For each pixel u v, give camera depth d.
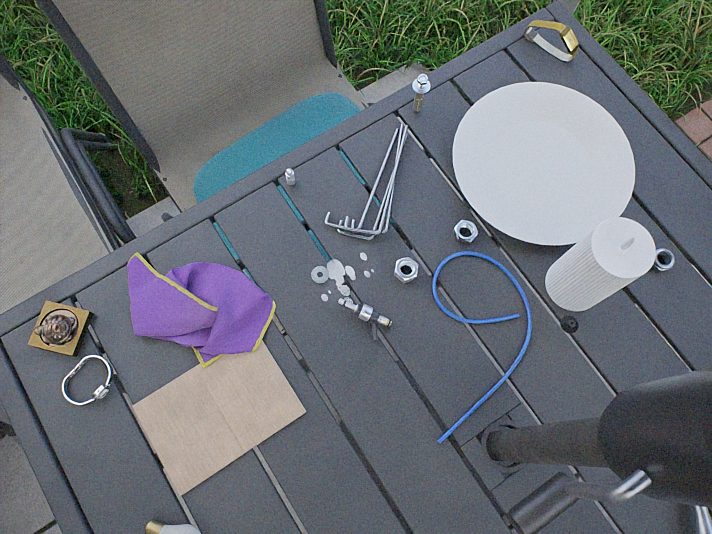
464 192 0.795
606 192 0.808
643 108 0.867
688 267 0.790
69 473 0.693
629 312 0.768
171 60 1.013
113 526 0.675
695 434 0.276
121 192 1.595
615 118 0.862
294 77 1.193
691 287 0.781
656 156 0.843
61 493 0.685
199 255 0.782
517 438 0.608
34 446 0.701
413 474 0.699
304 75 1.200
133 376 0.730
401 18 1.732
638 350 0.752
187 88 1.072
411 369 0.739
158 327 0.728
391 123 0.852
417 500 0.690
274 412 0.715
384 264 0.783
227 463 0.696
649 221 0.810
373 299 0.767
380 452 0.707
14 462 1.368
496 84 0.877
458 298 0.770
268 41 1.104
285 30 1.108
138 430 0.710
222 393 0.721
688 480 0.284
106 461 0.698
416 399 0.728
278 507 0.685
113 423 0.712
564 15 0.919
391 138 0.844
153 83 1.022
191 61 1.038
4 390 0.721
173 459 0.696
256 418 0.713
